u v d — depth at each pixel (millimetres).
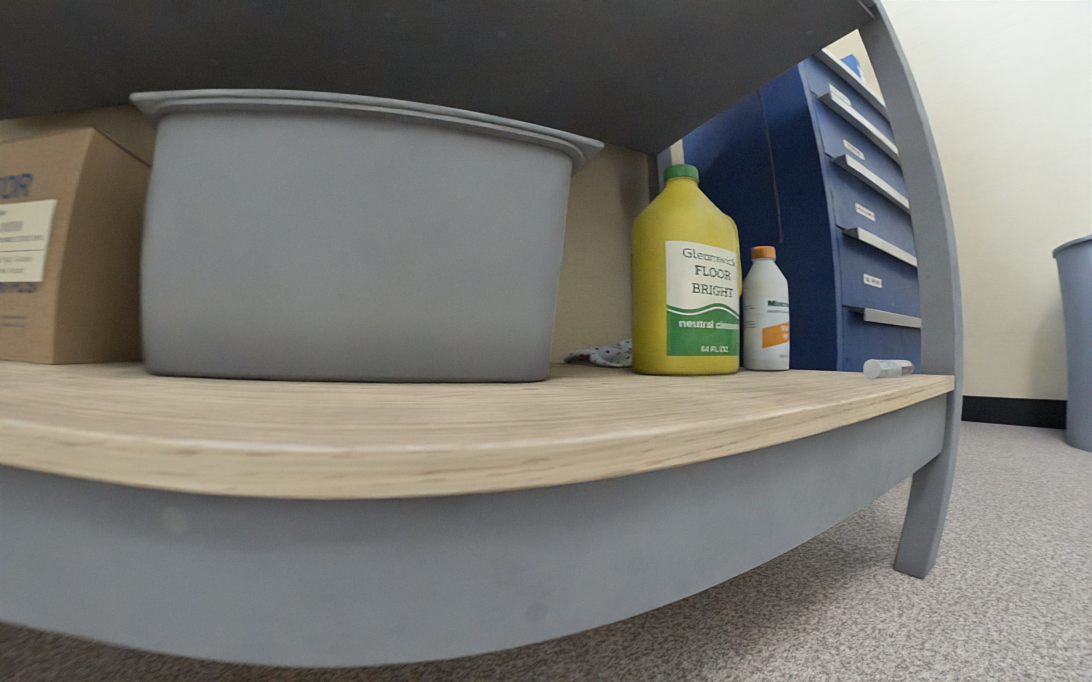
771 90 668
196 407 114
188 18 289
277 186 217
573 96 608
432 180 261
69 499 59
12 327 143
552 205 301
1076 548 189
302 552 91
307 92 208
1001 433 723
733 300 411
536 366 302
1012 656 124
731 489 152
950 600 224
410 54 480
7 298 140
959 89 863
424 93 585
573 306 844
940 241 299
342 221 237
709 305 392
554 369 499
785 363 462
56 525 55
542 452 112
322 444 91
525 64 522
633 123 687
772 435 152
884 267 670
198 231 195
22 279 147
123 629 60
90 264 202
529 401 195
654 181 827
